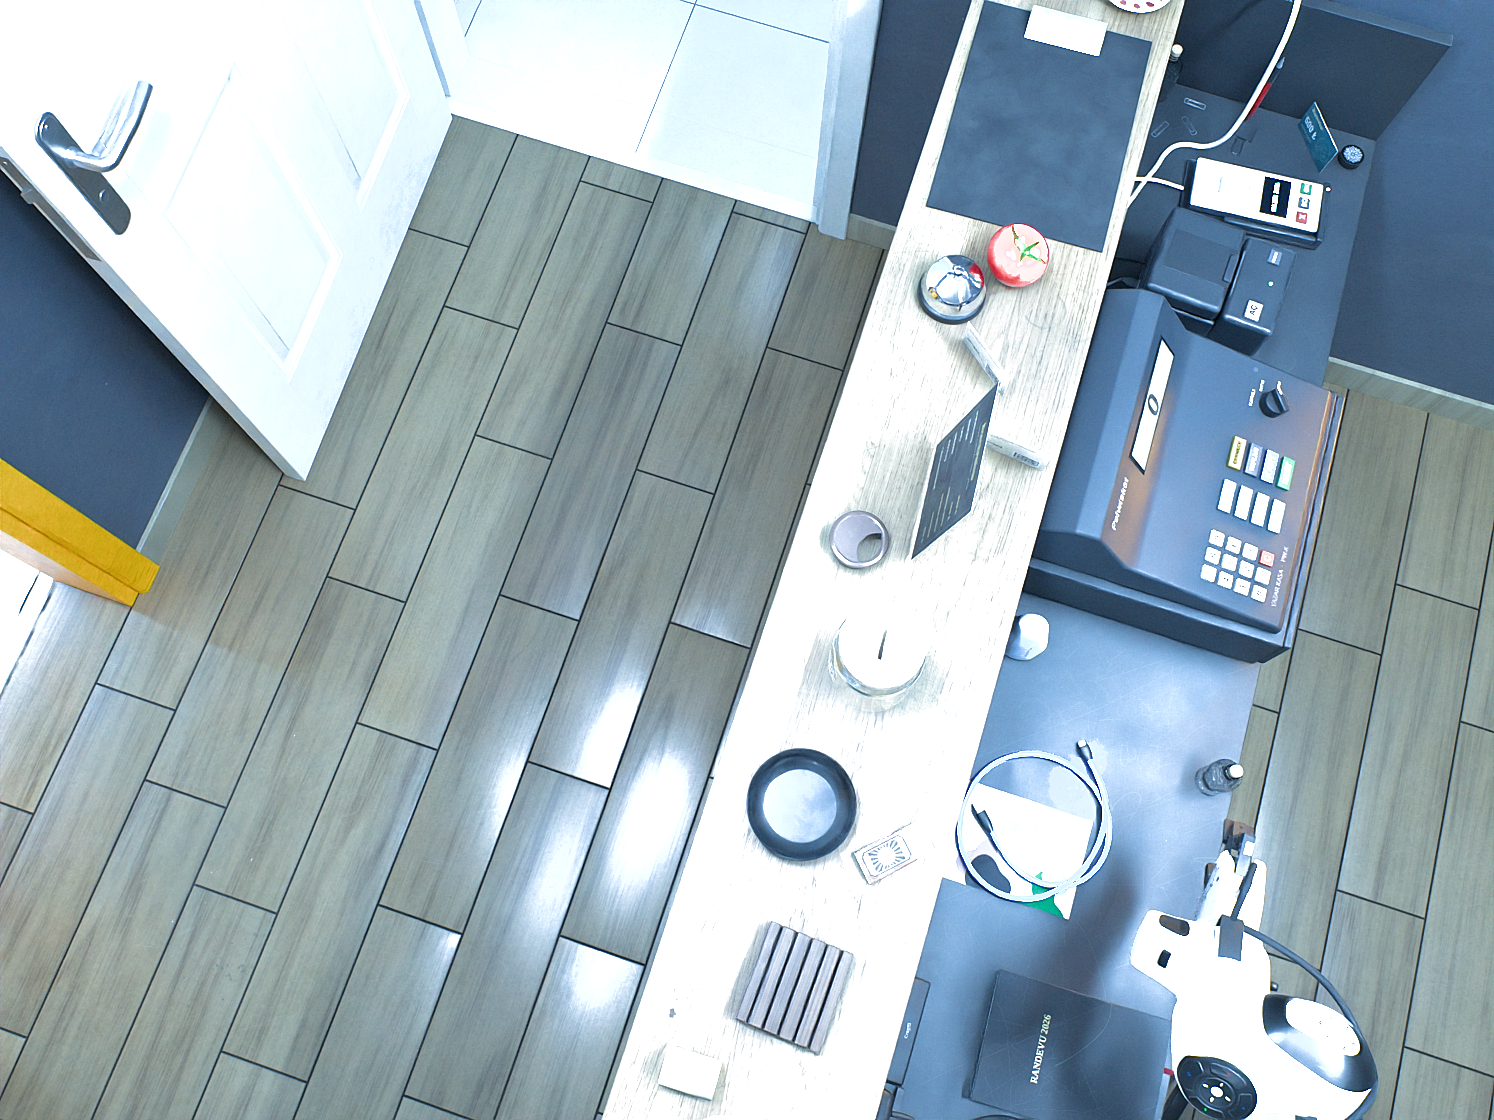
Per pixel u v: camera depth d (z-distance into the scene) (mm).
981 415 1409
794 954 1394
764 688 1498
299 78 2179
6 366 1983
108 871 2404
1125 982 1643
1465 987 2374
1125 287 1912
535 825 2436
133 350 2288
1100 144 1698
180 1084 2305
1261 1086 1184
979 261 1653
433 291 2738
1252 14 1839
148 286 1897
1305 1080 1197
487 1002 2348
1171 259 1785
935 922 1660
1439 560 2599
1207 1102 1209
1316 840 2444
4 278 1920
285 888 2399
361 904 2393
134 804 2439
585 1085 2311
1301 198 1913
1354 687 2526
